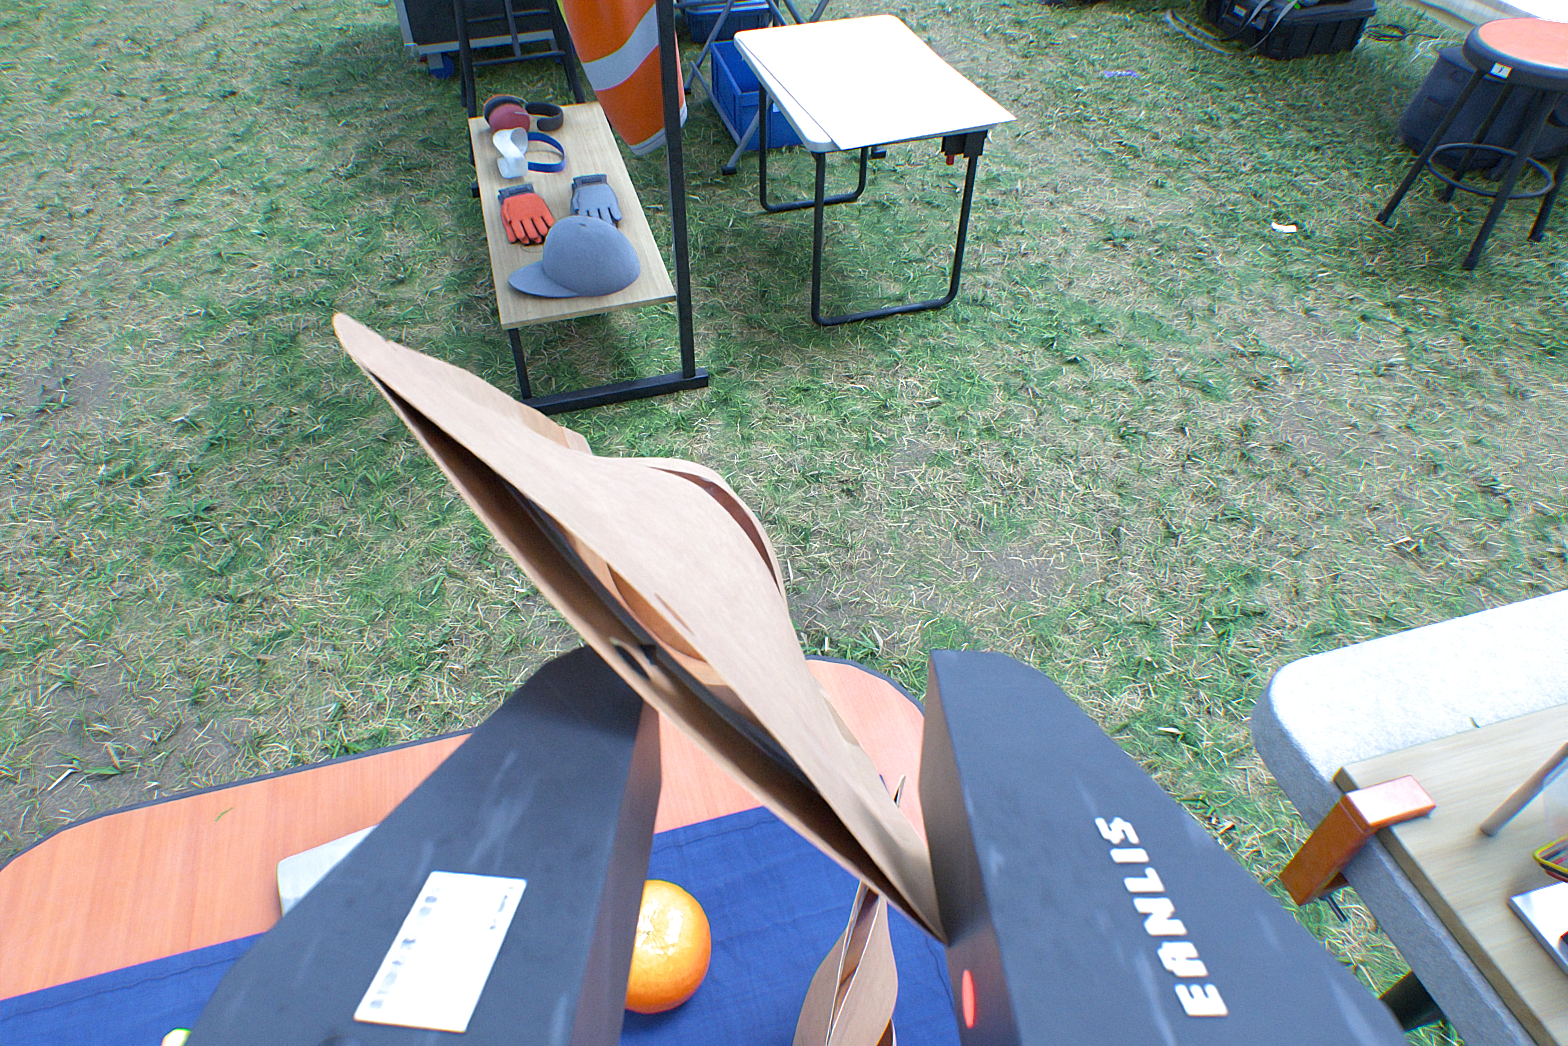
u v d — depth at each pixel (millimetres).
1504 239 2445
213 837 597
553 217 2171
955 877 118
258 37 3528
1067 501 1829
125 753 1486
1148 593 1671
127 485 1908
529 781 117
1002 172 2734
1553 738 610
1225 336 2180
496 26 3152
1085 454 1918
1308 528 1769
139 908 567
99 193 2755
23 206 2711
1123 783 116
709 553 191
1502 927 530
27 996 532
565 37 2684
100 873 582
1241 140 2850
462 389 177
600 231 1939
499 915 98
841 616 1650
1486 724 635
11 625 1668
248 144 2954
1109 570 1709
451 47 3158
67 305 2358
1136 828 109
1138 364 2115
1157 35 3426
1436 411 1989
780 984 530
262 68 3347
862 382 2087
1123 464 1896
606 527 153
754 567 210
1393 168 2715
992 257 2425
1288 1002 89
